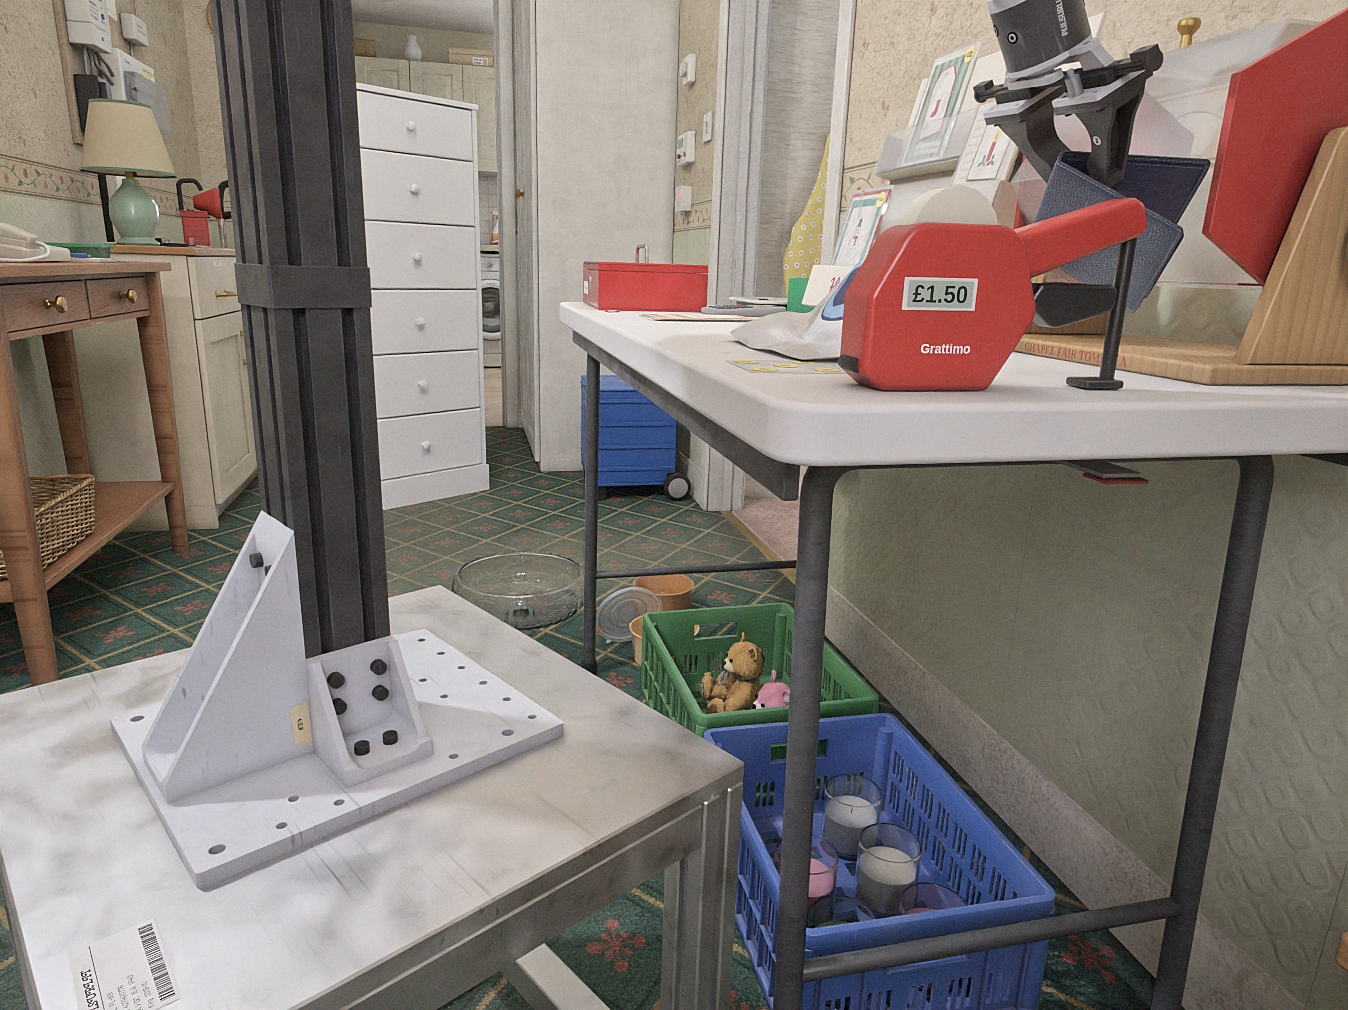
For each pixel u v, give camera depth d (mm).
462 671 706
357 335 545
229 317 2700
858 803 1235
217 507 2675
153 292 2171
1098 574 1106
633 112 3112
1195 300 946
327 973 418
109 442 2435
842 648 1869
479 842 515
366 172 2555
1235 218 634
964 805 1079
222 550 2383
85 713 643
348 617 582
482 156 6347
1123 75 556
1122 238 556
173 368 2422
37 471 2186
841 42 1760
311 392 534
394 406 2779
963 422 510
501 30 3768
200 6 3499
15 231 1596
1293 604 844
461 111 2739
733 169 2630
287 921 449
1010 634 1292
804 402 493
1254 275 653
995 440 519
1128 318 1042
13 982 968
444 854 504
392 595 2106
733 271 2711
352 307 537
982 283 536
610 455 2954
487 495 3024
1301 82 616
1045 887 928
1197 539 954
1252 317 648
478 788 568
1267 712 876
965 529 1401
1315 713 826
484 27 6245
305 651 566
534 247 3168
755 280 2746
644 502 3000
